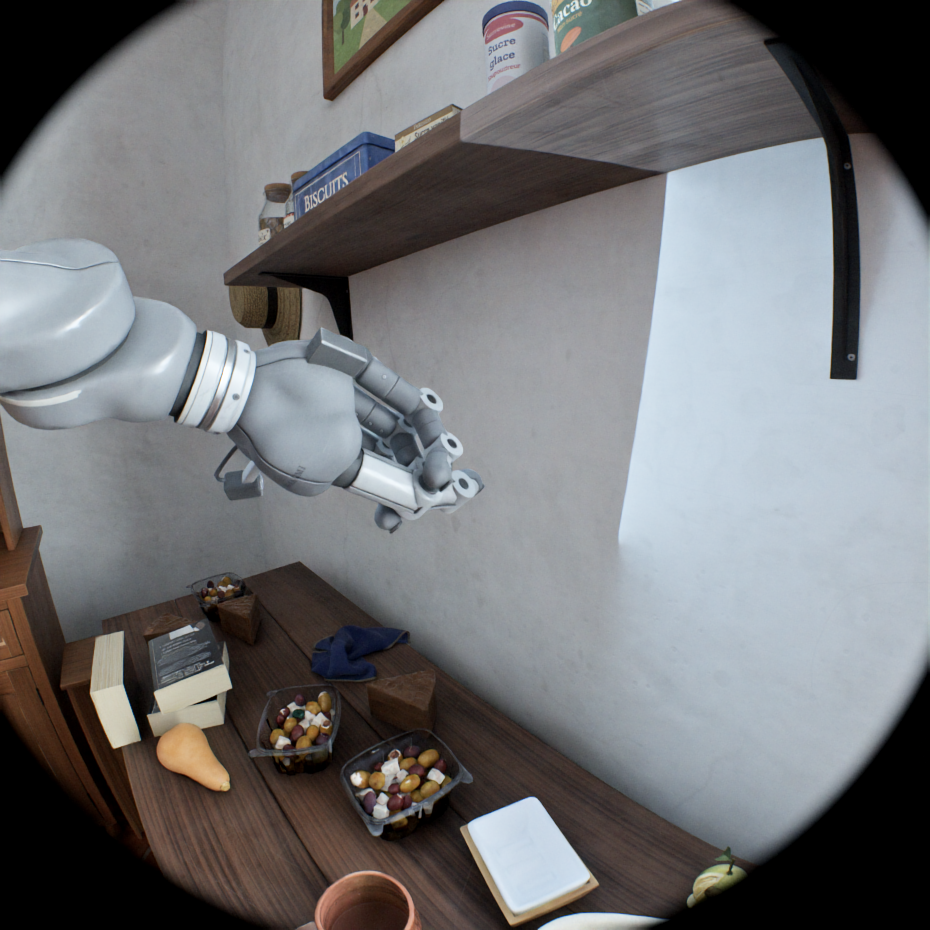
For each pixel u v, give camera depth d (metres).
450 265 0.732
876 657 0.366
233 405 0.253
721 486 0.468
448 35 0.647
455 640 0.888
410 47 0.717
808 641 0.416
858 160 0.320
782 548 0.428
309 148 1.038
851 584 0.382
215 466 1.672
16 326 0.173
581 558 0.624
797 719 0.428
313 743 0.587
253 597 0.935
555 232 0.573
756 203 0.396
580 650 0.649
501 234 0.641
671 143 0.381
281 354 0.267
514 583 0.734
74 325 0.184
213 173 1.533
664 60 0.257
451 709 0.691
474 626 0.833
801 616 0.420
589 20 0.326
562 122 0.348
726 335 0.441
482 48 0.604
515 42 0.409
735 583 0.469
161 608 1.010
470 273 0.700
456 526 0.828
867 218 0.328
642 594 0.559
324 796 0.536
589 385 0.573
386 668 0.797
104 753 1.040
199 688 0.641
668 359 0.491
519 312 0.640
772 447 0.424
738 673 0.476
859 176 0.324
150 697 0.710
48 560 1.336
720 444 0.463
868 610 0.371
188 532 1.631
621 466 0.556
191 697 0.635
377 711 0.669
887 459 0.349
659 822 0.472
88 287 0.196
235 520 1.741
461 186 0.488
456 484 0.350
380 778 0.505
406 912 0.372
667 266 0.474
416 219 0.601
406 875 0.432
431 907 0.394
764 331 0.413
